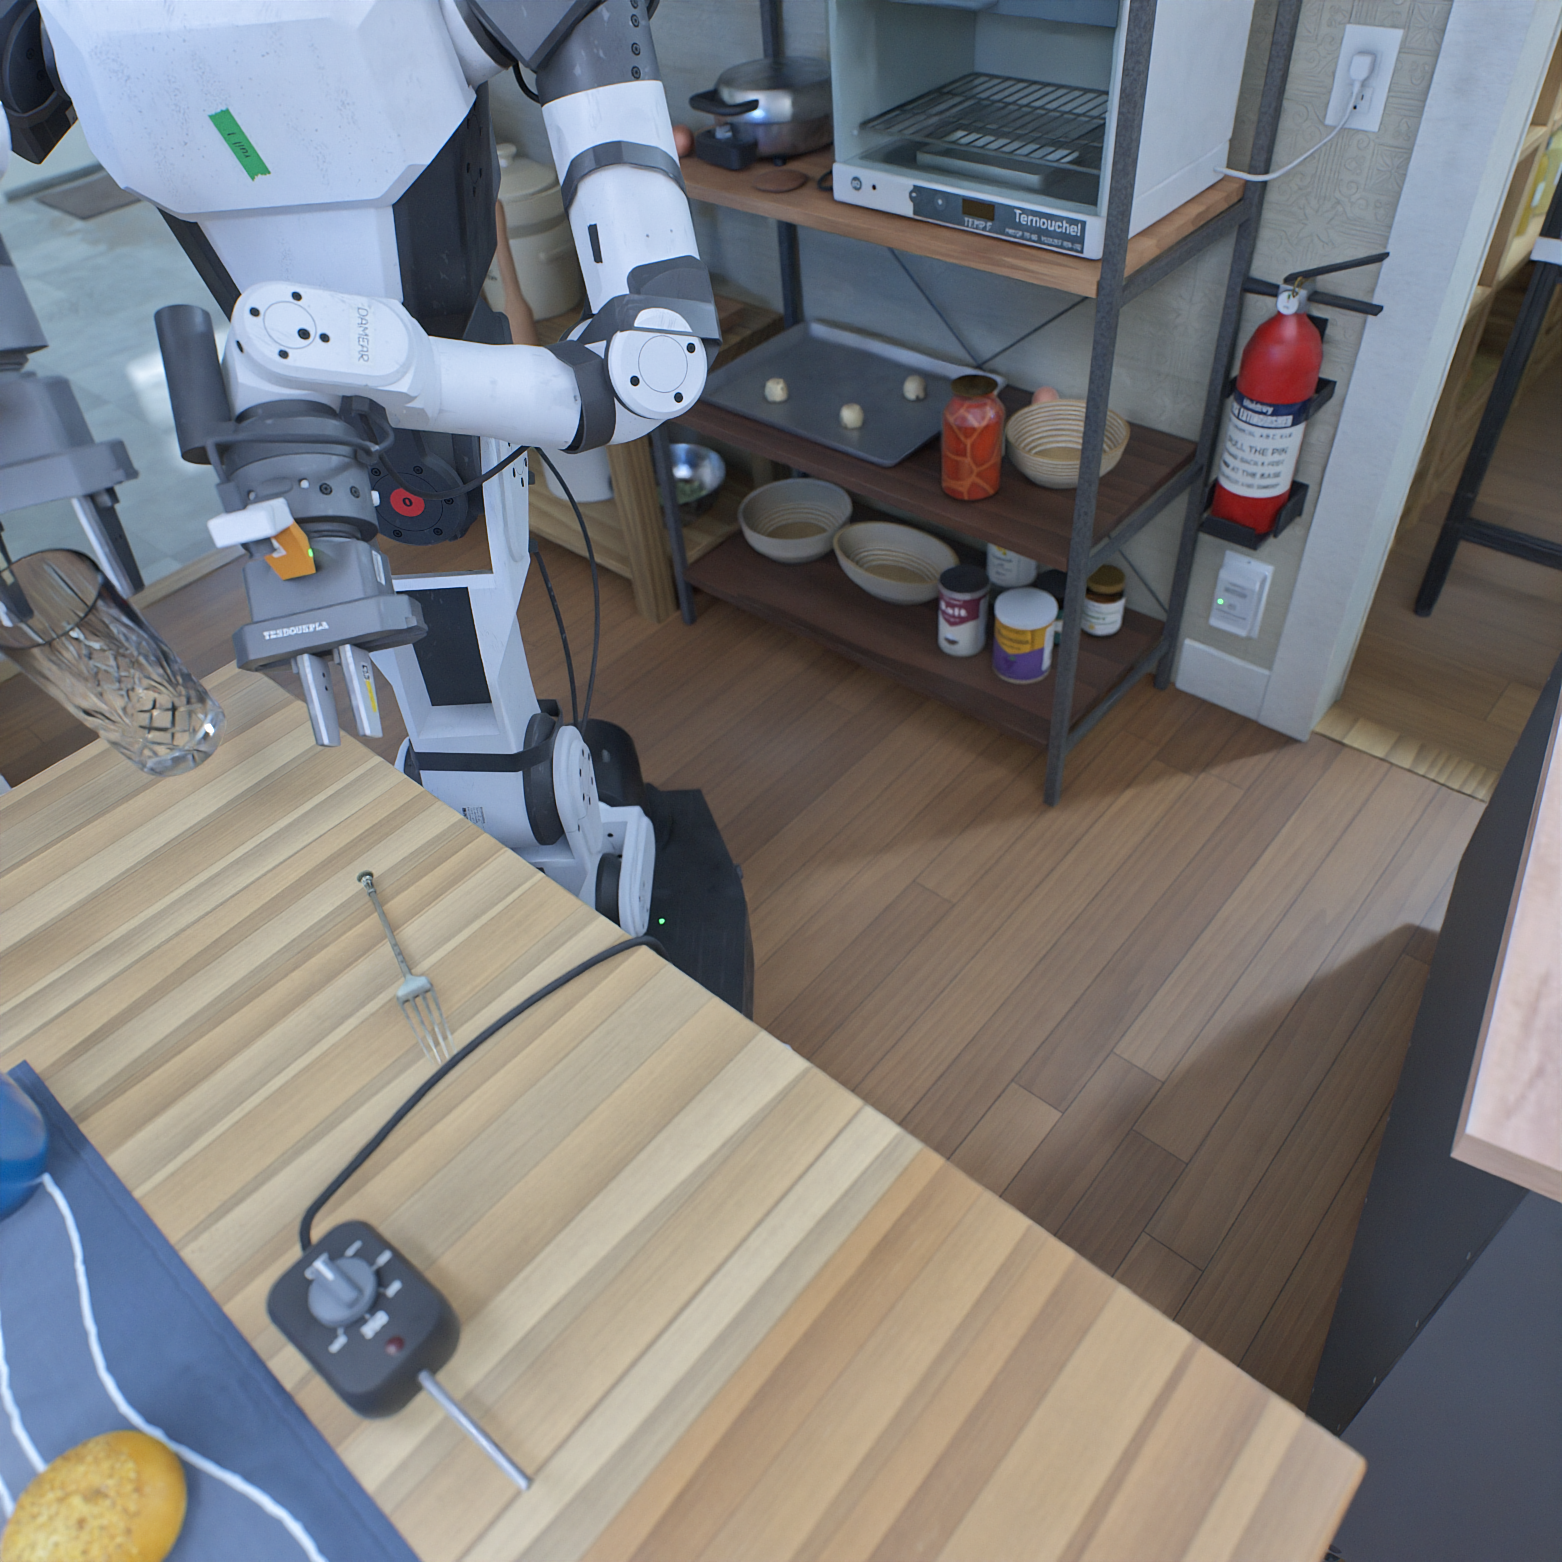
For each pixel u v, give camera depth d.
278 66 0.791
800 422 2.051
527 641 2.498
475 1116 0.688
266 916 0.808
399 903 0.808
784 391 2.097
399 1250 0.634
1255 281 1.656
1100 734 2.174
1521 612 2.332
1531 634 2.284
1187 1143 1.601
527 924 0.787
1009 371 2.103
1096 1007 1.763
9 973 0.789
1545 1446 0.864
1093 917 1.880
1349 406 1.727
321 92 0.803
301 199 0.853
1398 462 1.775
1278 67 1.517
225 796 0.896
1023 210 1.482
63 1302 0.626
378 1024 0.739
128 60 0.788
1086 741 2.164
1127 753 2.134
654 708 2.316
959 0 1.343
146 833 0.874
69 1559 0.510
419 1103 0.697
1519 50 1.365
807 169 1.784
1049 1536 0.520
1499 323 2.707
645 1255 0.622
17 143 0.914
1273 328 1.655
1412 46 1.441
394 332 0.794
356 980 0.764
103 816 0.890
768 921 1.922
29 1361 0.606
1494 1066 0.720
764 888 1.972
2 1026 0.758
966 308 2.087
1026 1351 0.575
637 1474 0.549
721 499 2.657
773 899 1.954
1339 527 1.844
